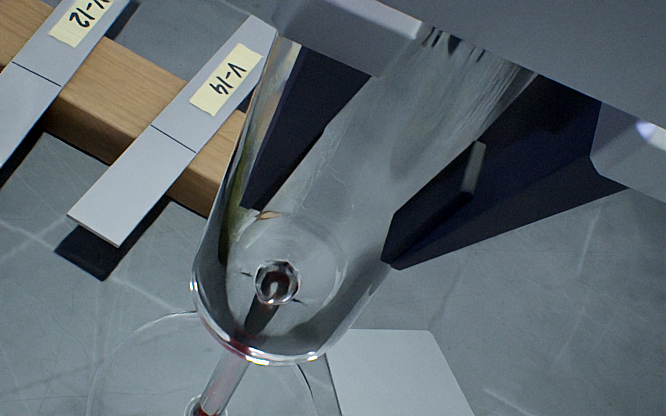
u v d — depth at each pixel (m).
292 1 0.115
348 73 0.131
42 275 0.441
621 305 0.549
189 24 0.561
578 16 0.099
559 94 0.147
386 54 0.118
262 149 0.169
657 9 0.095
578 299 0.541
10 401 0.404
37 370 0.415
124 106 0.479
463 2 0.101
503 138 0.162
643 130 0.119
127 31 0.542
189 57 0.546
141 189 0.453
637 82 0.105
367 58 0.119
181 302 0.456
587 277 0.552
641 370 0.527
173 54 0.544
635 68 0.103
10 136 0.445
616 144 0.123
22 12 0.492
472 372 0.489
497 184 0.157
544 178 0.141
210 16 0.570
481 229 0.163
